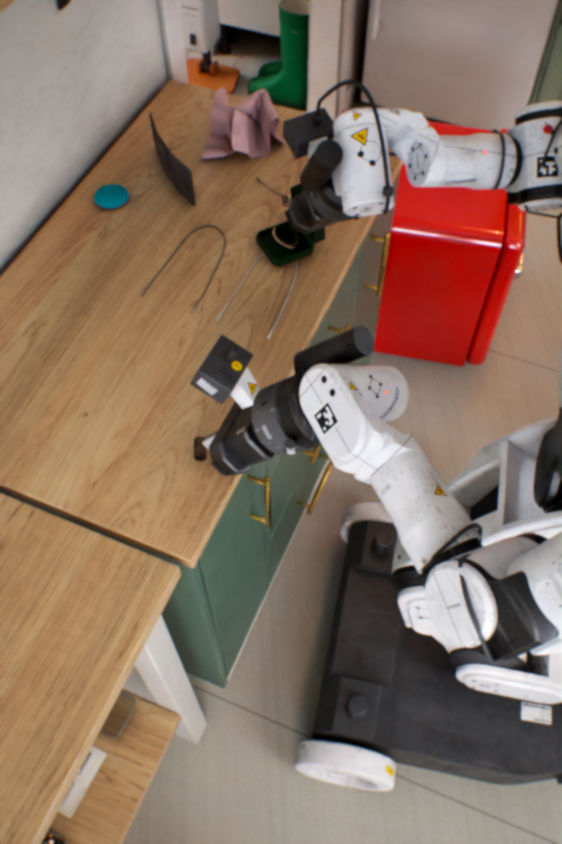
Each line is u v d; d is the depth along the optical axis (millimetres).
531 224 2521
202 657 1388
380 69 2692
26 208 1262
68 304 1189
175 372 1115
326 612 1787
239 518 1166
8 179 1194
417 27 2517
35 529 976
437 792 1572
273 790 1574
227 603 1288
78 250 1256
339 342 827
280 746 1622
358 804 1559
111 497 1001
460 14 2427
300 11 2634
